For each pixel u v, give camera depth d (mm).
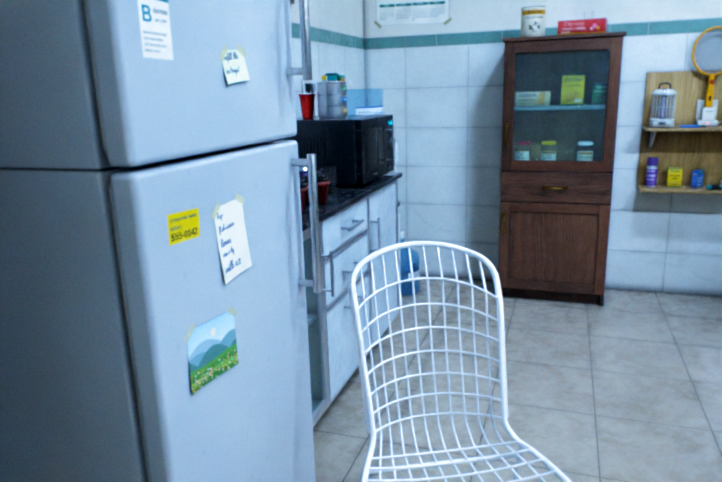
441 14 3668
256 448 1325
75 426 1076
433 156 3894
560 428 2235
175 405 1032
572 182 3315
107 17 851
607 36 3085
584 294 3491
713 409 2333
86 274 980
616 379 2591
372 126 2636
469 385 2577
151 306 960
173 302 1011
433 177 3928
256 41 1231
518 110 3345
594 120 3521
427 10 3689
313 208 1422
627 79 3428
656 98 3394
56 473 1123
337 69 3435
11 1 897
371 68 3885
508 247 3525
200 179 1067
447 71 3737
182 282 1032
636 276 3672
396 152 3332
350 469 2029
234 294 1200
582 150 3582
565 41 3156
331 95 2600
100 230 948
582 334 3066
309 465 1623
